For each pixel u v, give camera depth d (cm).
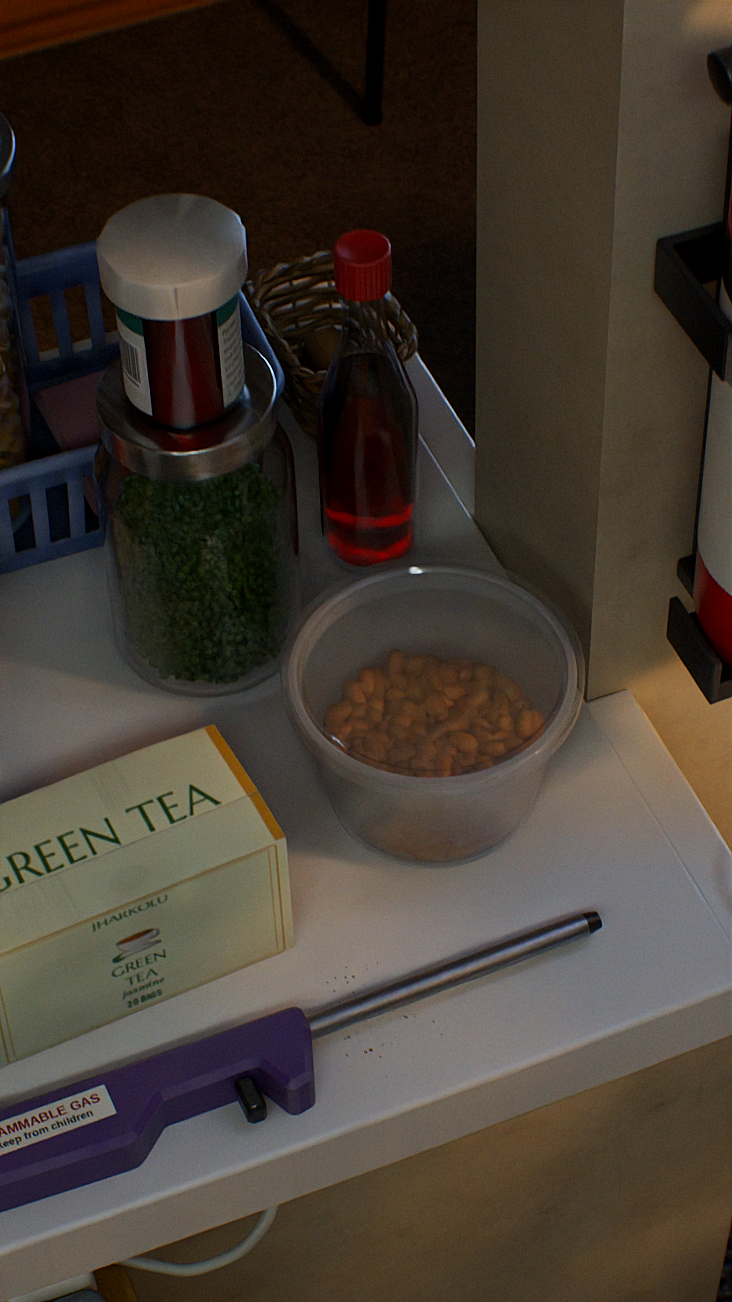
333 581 118.5
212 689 114.5
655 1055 105.3
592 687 113.4
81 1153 97.1
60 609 117.7
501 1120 104.2
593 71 90.8
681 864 107.8
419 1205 141.6
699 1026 105.1
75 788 101.5
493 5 97.9
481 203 106.5
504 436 113.3
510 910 106.5
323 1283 144.0
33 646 116.3
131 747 112.5
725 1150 151.8
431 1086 101.1
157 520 110.4
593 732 112.4
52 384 126.9
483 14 99.2
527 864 108.0
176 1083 98.9
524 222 102.5
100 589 118.5
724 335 91.4
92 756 112.2
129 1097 98.5
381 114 319.8
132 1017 103.5
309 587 118.3
